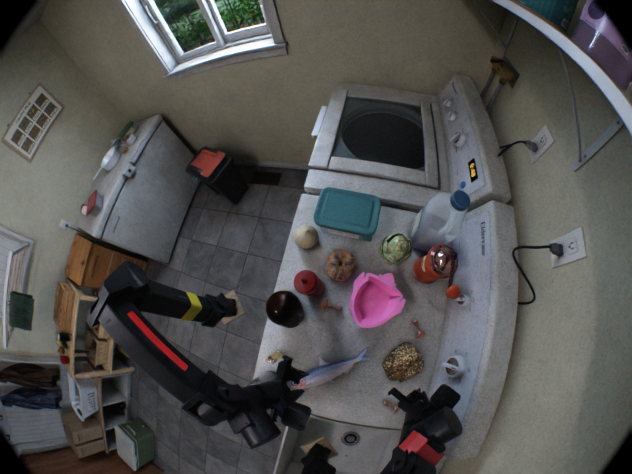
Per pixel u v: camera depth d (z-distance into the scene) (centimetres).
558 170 28.0
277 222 170.8
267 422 25.9
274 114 125.8
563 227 27.1
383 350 51.8
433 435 21.0
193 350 145.8
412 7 44.0
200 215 185.5
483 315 38.0
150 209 141.7
